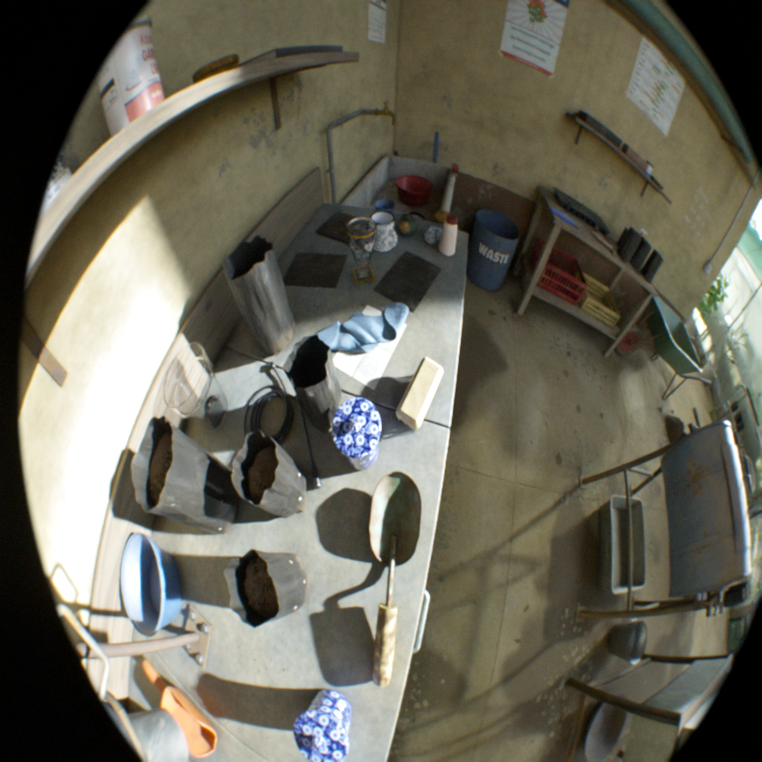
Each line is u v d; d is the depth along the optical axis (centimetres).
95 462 17.3
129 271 22.4
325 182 90.2
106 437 20.6
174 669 18.7
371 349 57.1
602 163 113.9
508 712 68.9
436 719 69.4
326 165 86.3
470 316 178.5
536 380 158.5
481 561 106.7
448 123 141.1
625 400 160.1
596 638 81.5
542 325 184.6
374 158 135.8
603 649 77.1
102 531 16.4
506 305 189.4
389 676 27.2
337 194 104.3
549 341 177.3
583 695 57.7
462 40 93.2
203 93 14.2
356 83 82.2
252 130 42.8
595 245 119.6
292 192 67.5
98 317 16.9
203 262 42.7
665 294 148.7
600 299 182.0
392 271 70.5
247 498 29.1
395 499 41.7
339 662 29.2
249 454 32.0
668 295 147.0
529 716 66.0
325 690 25.8
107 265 16.8
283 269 68.9
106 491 19.6
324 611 33.0
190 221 35.0
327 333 56.9
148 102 8.9
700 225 83.1
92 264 13.3
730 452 33.3
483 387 151.8
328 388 38.7
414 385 49.0
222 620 27.9
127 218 18.6
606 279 178.1
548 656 81.5
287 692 24.8
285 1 26.7
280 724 21.2
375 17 67.5
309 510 40.6
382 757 21.0
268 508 30.1
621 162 104.2
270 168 55.9
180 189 29.2
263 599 24.5
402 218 77.3
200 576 30.3
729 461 32.6
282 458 31.8
